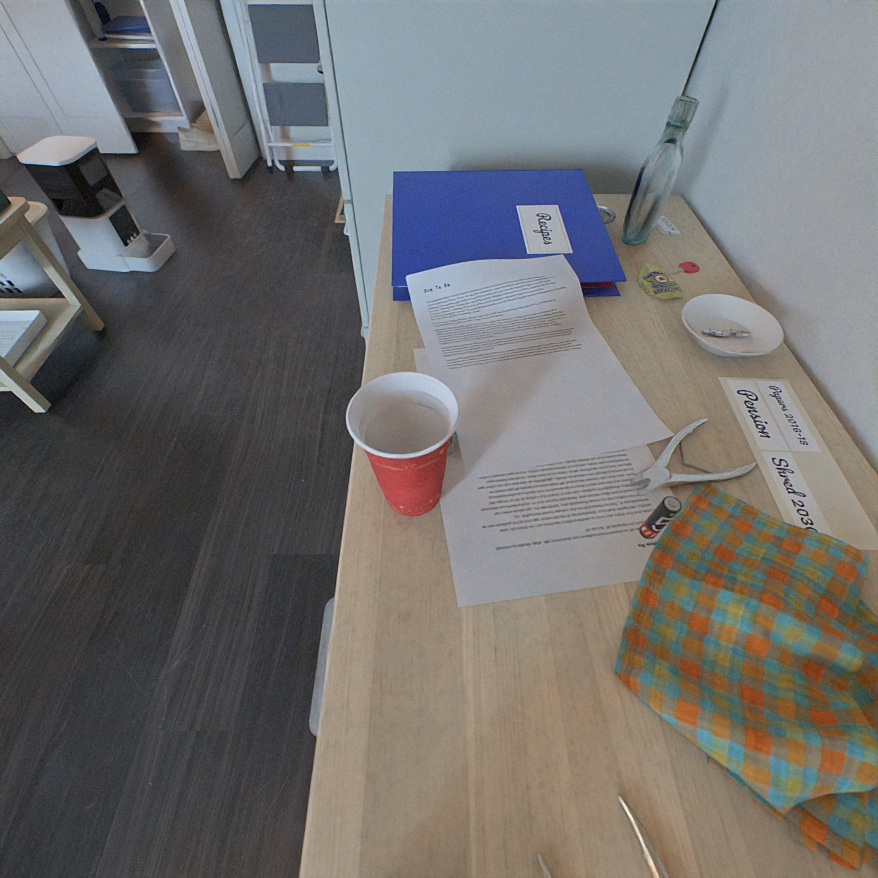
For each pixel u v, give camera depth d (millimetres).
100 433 1378
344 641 324
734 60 632
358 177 834
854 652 292
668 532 374
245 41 2071
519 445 428
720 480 404
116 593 1087
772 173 562
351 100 739
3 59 2231
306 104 2222
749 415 453
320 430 1389
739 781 268
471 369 489
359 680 309
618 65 705
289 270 1902
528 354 504
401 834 262
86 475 1287
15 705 946
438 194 646
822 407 461
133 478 1282
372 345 514
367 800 271
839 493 399
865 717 293
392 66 704
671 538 371
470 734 291
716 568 352
